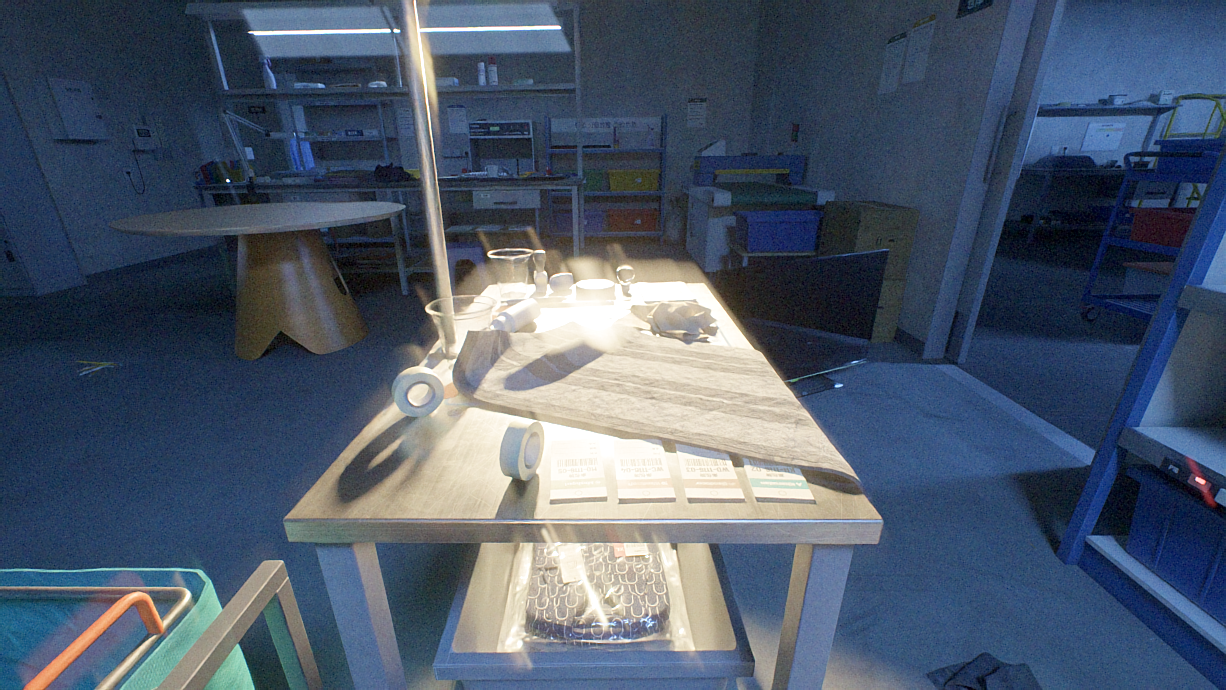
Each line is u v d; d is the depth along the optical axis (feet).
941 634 3.737
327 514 1.387
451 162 19.678
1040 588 4.114
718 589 2.399
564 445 1.690
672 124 19.039
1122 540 4.157
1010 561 4.387
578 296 3.466
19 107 12.924
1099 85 18.314
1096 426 6.480
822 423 6.642
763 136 17.347
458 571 4.363
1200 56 17.924
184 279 15.056
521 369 2.152
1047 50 6.678
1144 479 3.779
